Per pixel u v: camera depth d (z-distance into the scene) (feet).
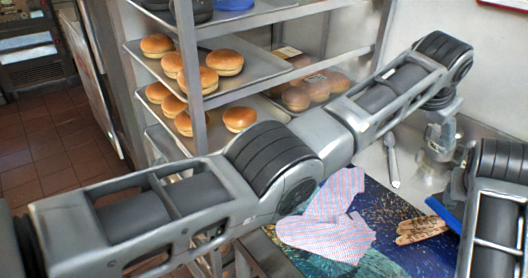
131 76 3.641
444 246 2.266
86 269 0.736
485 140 1.388
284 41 4.735
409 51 1.522
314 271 2.112
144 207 0.907
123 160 7.490
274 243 2.293
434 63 1.462
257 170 1.083
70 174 7.117
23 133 8.315
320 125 1.265
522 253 1.166
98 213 0.866
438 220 2.273
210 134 3.148
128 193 6.675
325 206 2.527
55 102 9.542
